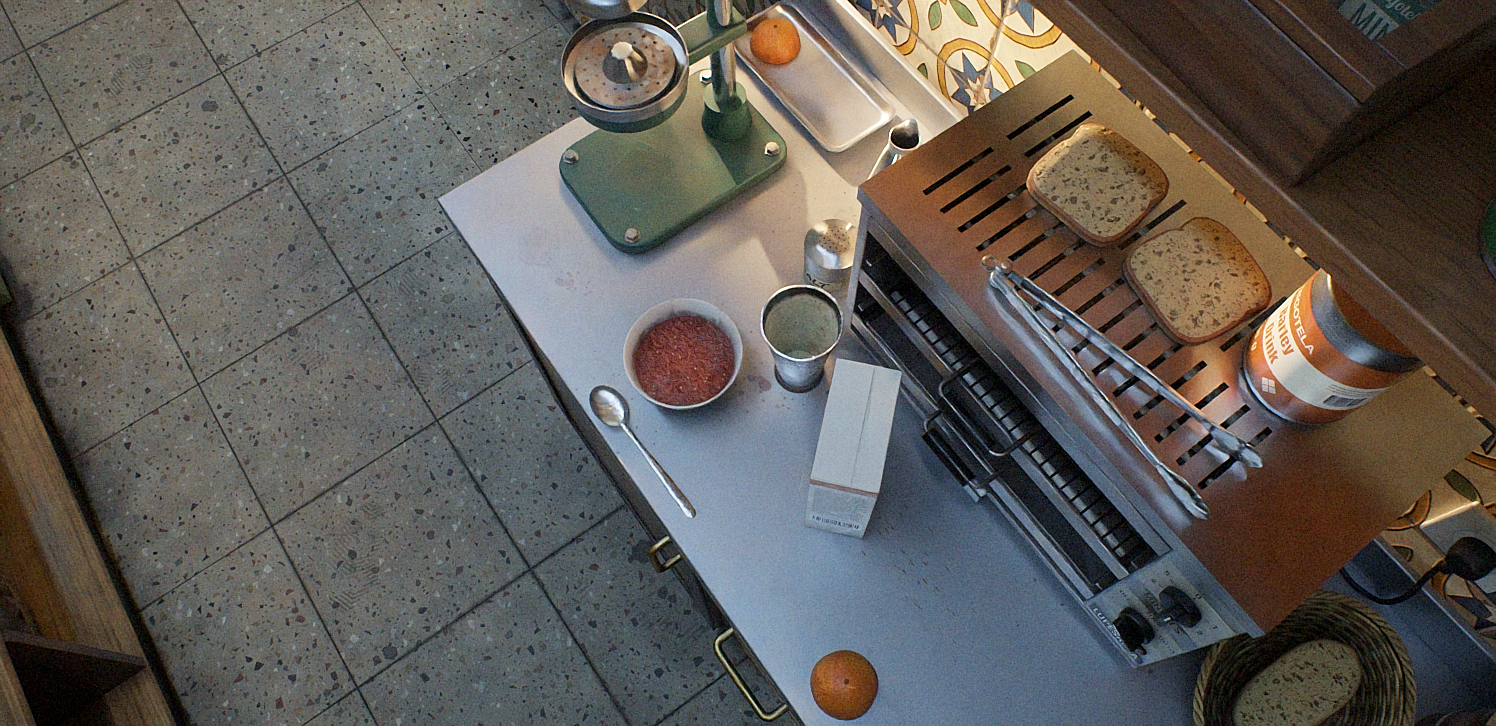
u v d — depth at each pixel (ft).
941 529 3.648
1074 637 3.479
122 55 8.472
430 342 7.278
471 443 6.952
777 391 3.885
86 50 8.505
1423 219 1.996
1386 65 1.751
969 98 4.103
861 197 3.043
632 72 3.570
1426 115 2.100
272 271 7.557
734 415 3.849
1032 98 3.133
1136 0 2.138
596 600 6.489
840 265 3.798
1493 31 1.881
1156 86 2.158
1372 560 3.427
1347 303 2.275
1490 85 2.128
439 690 6.280
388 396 7.112
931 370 3.788
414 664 6.349
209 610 6.518
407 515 6.751
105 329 7.390
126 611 6.424
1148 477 2.623
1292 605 2.478
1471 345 1.881
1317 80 1.829
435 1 8.623
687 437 3.817
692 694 6.236
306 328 7.351
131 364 7.266
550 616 6.454
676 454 3.790
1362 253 1.967
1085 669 3.434
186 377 7.212
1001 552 3.607
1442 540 3.155
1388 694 3.240
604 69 3.604
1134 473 2.628
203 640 6.439
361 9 8.609
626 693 6.248
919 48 4.208
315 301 7.441
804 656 3.477
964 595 3.548
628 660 6.330
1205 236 2.867
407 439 6.975
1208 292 2.793
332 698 6.274
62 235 7.740
